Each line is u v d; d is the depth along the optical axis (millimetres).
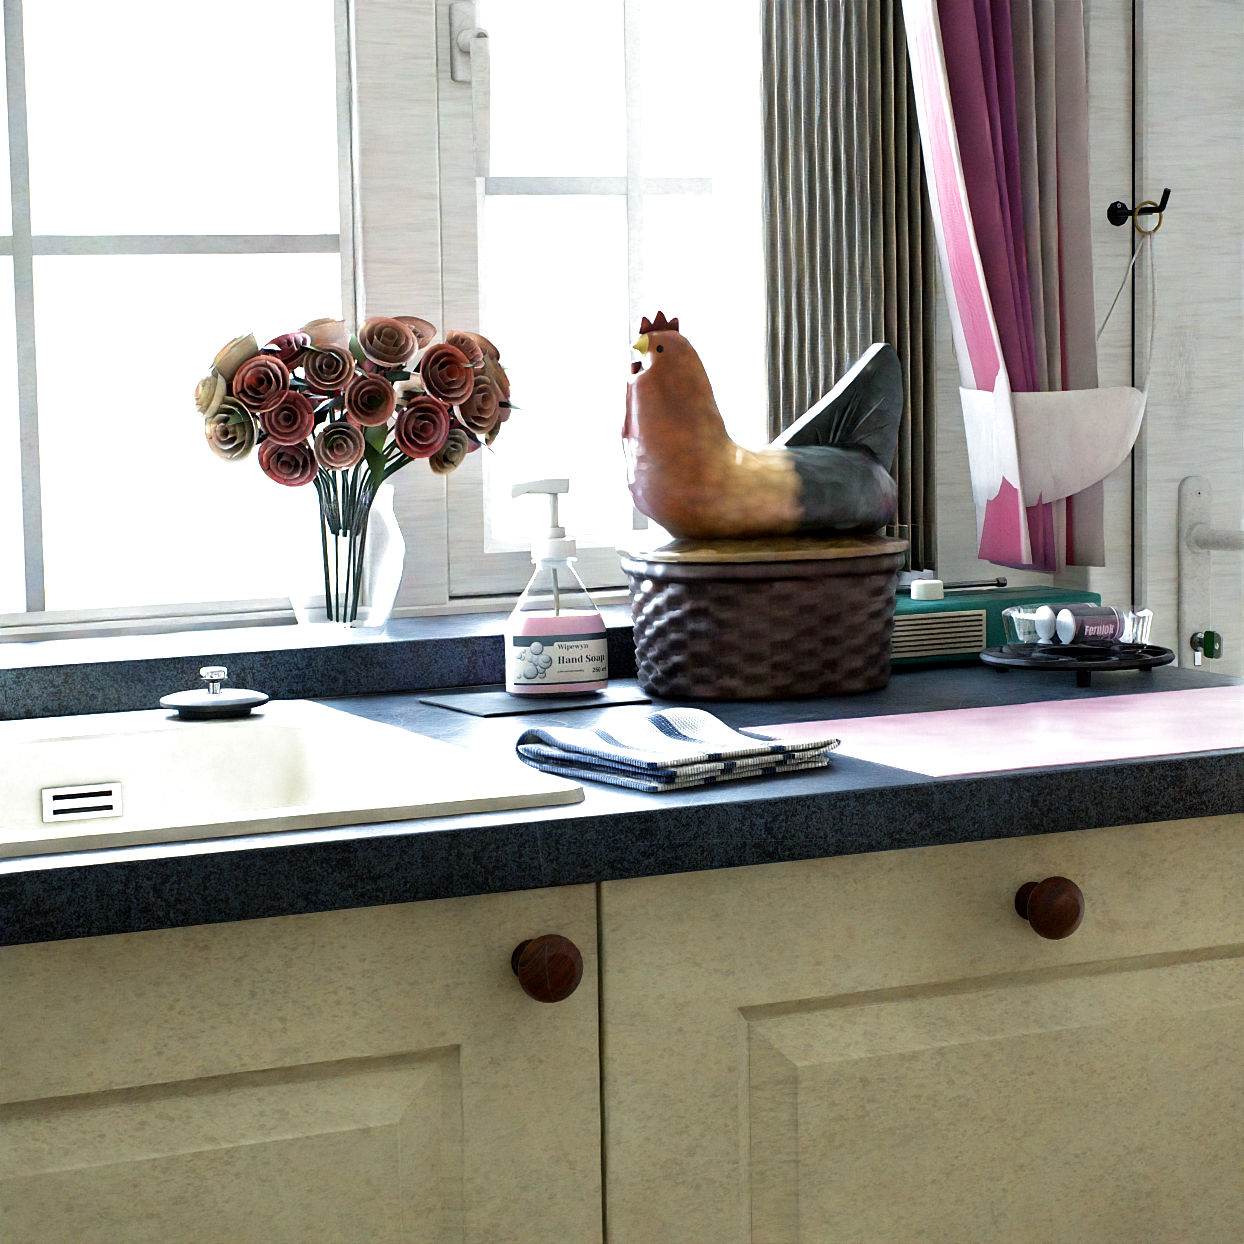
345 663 2365
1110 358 2716
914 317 2636
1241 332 2753
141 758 2144
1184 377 2730
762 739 2097
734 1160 1894
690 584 2283
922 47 2433
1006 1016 1979
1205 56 2711
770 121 2557
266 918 1746
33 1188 1699
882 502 2349
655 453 2292
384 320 2337
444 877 1759
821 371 2612
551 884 1790
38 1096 1696
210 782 2166
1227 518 2764
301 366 2356
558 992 1789
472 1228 1819
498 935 1810
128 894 1677
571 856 1794
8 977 1683
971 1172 1972
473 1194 1818
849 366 2618
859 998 1929
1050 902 1935
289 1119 1767
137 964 1714
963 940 1954
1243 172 2739
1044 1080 1991
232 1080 1750
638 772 1904
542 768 1969
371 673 2375
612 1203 1859
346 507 2399
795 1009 1912
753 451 2326
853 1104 1929
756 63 2546
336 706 2309
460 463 2381
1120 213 2673
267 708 2247
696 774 1893
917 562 2653
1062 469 2467
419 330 2368
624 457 2321
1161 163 2700
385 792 2044
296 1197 1769
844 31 2588
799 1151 1914
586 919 1835
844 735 2103
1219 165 2727
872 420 2376
